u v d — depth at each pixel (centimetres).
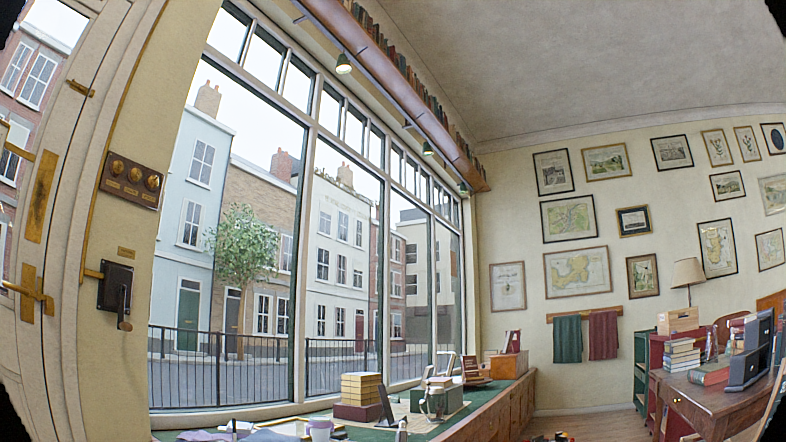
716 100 346.9
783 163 290.8
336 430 148.1
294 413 174.8
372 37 244.5
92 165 92.4
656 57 305.4
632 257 388.9
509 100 412.4
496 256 471.0
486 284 467.1
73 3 77.8
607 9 260.8
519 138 490.7
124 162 104.1
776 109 301.0
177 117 127.5
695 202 364.2
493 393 248.5
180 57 128.5
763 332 70.7
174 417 114.7
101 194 96.4
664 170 391.8
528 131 476.6
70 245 82.7
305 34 211.8
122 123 104.8
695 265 316.7
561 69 350.8
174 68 126.0
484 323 454.3
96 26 90.4
